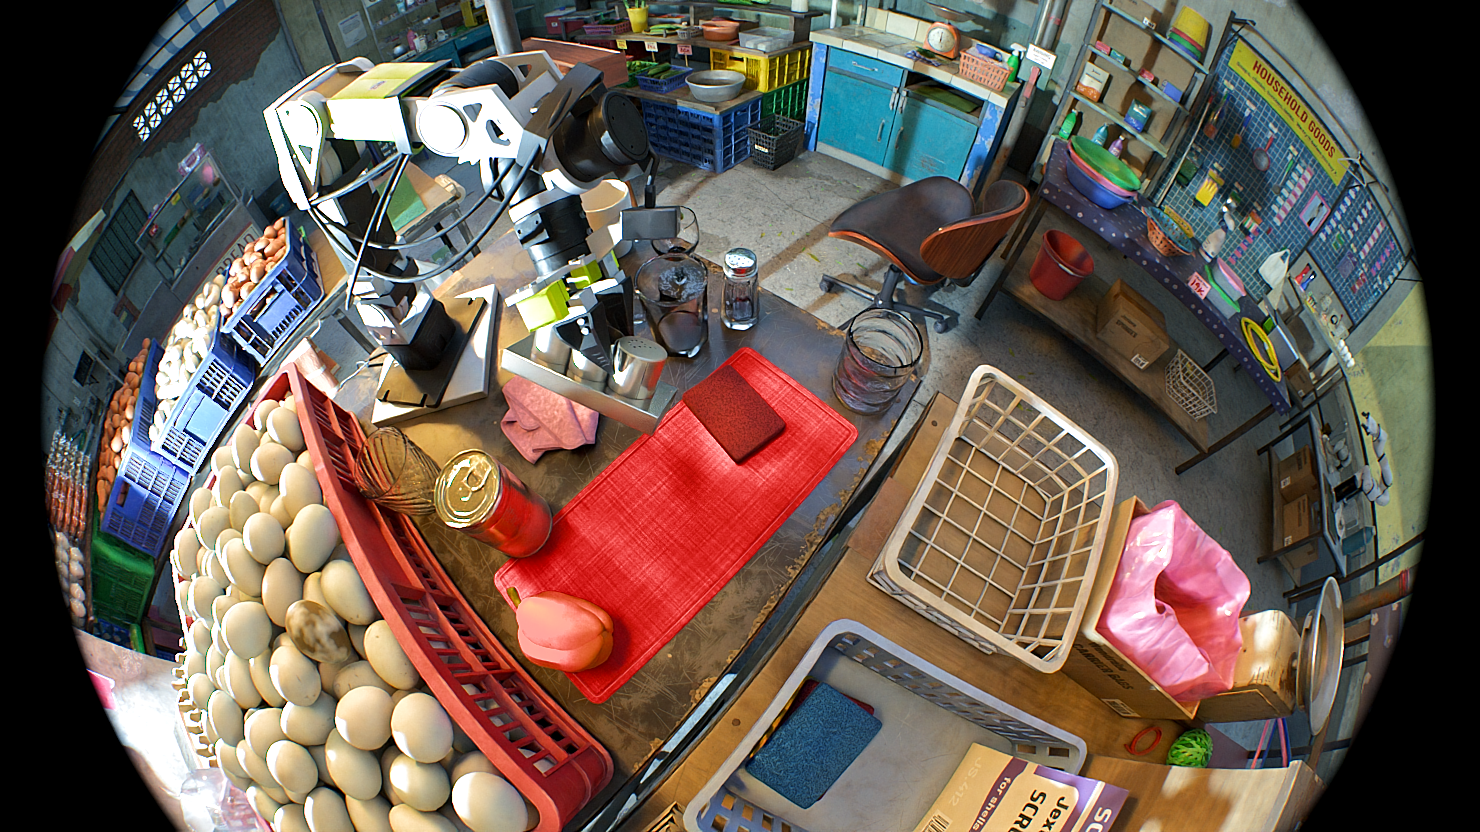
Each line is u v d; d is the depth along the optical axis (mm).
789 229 1966
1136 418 1499
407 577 310
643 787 717
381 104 170
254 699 145
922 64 1496
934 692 299
